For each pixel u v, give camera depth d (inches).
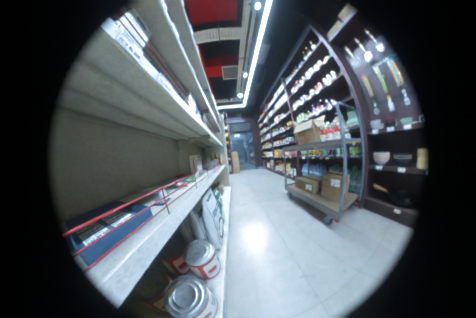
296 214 31.86
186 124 19.47
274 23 32.71
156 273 5.53
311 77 34.70
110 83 2.64
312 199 27.92
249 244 22.42
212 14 18.84
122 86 3.98
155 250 3.48
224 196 50.58
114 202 5.46
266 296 7.03
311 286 6.00
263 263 15.23
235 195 63.27
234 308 5.21
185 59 9.65
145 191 13.39
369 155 16.45
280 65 54.79
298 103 52.89
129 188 10.91
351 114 22.16
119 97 4.97
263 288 8.88
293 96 57.85
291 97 59.55
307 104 48.88
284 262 14.05
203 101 25.85
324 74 29.33
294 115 62.85
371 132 14.18
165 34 4.67
